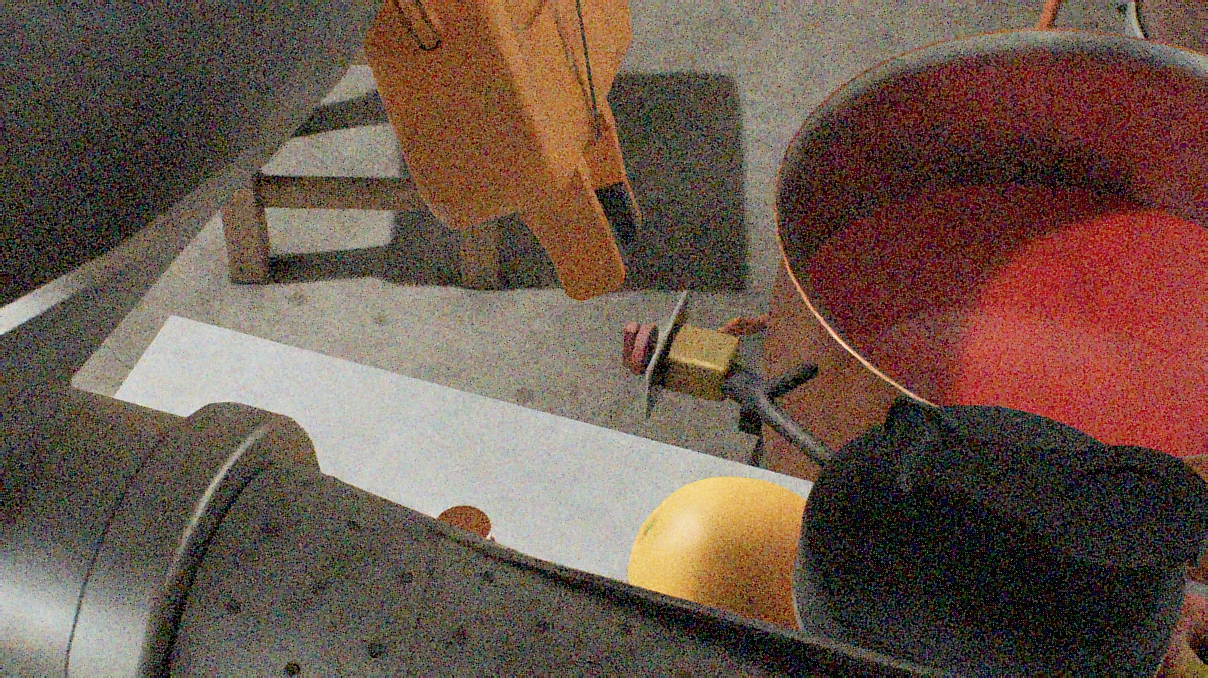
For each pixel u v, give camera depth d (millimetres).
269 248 1927
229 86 376
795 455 1264
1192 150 1364
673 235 1976
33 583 403
